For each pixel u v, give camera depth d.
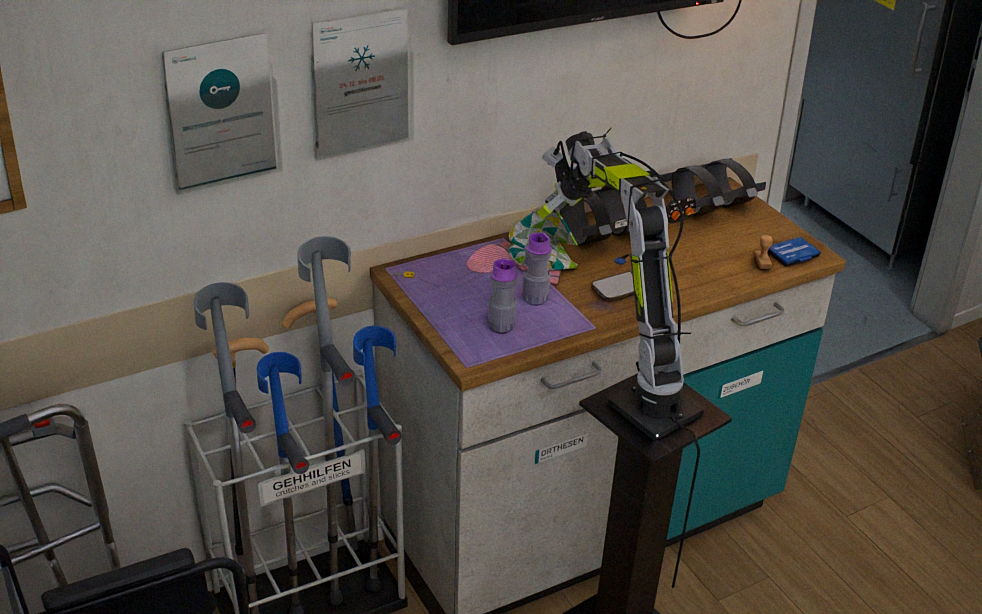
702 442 2.921
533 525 2.761
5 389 2.393
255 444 2.824
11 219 2.211
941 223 3.969
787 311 2.810
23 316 2.333
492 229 2.827
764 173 3.207
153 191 2.337
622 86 2.796
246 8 2.228
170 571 2.139
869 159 4.336
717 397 2.852
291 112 2.400
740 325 2.698
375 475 2.742
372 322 2.804
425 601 3.006
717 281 2.703
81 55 2.112
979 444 3.412
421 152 2.614
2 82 2.049
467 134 2.649
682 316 2.601
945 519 3.329
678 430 2.337
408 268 2.704
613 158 2.429
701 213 2.963
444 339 2.481
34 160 2.172
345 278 2.689
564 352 2.473
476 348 2.459
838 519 3.327
